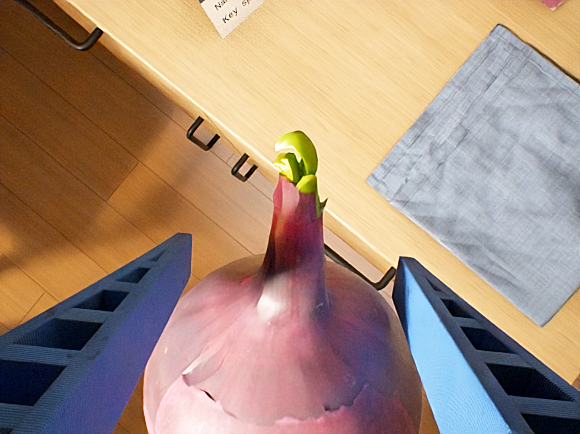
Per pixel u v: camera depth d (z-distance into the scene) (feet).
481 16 1.359
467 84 1.343
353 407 0.296
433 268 1.335
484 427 0.202
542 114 1.328
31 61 4.077
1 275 4.012
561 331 1.320
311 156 0.267
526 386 0.233
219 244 3.979
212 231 3.985
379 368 0.317
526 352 0.243
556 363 1.317
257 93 1.366
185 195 4.002
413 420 0.331
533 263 1.313
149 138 4.027
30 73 4.073
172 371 0.327
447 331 0.258
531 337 1.321
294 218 0.267
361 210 1.346
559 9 1.355
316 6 1.371
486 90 1.338
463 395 0.227
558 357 1.318
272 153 1.358
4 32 4.092
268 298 0.301
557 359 1.318
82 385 0.186
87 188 4.023
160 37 1.379
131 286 0.272
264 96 1.365
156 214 4.001
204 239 3.984
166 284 0.308
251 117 1.364
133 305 0.248
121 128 4.036
